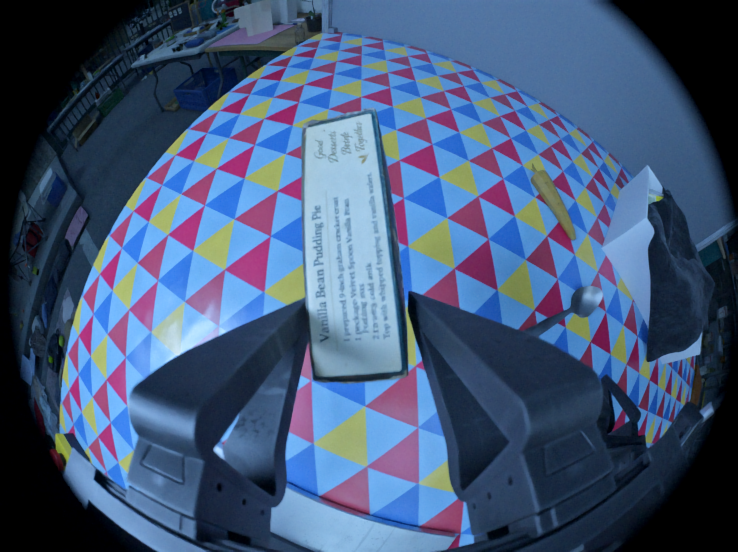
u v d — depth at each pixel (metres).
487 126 0.406
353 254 0.094
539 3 0.225
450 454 0.068
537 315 0.303
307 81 0.411
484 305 0.301
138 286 0.269
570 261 0.334
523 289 0.312
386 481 0.233
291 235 0.308
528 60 0.394
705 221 0.295
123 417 0.210
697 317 0.180
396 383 0.267
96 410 0.199
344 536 0.195
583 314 0.305
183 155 0.339
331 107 0.386
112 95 1.505
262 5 0.618
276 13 0.762
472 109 0.419
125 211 0.301
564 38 0.277
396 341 0.088
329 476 0.230
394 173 0.348
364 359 0.088
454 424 0.068
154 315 0.261
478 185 0.356
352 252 0.094
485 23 0.356
